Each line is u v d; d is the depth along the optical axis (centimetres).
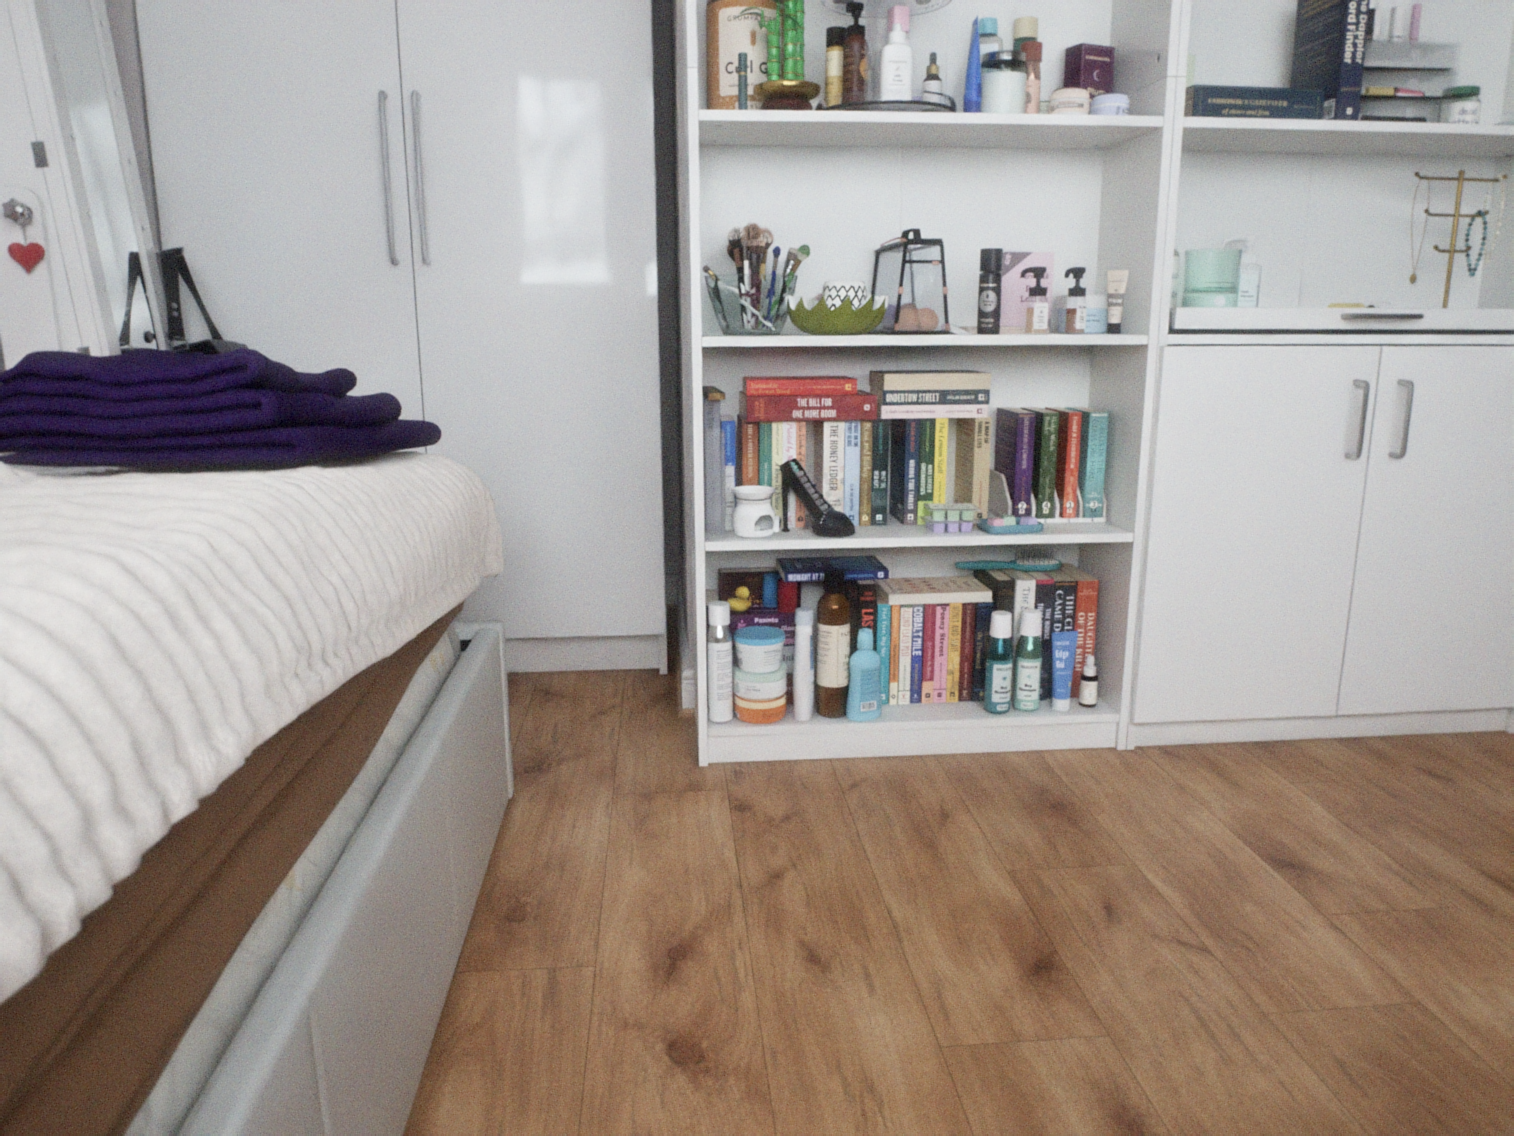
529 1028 122.3
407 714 132.1
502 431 227.6
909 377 193.0
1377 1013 123.4
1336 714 200.6
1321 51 183.2
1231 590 193.0
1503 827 168.2
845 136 185.6
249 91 208.6
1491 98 203.1
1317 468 189.0
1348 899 148.0
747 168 195.4
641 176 218.2
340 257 217.1
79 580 62.9
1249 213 204.5
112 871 54.1
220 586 76.3
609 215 219.4
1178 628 193.8
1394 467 190.1
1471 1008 123.9
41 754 51.2
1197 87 176.7
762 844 165.5
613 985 130.3
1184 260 205.6
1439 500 192.3
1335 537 192.3
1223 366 183.4
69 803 51.4
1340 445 188.4
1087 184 200.9
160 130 208.9
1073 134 183.6
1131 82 186.9
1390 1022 121.7
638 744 204.8
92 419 109.4
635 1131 106.5
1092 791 183.1
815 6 190.1
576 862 160.2
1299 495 189.9
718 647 191.7
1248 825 170.2
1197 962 133.9
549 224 218.9
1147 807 176.9
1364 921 142.5
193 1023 71.5
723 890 152.1
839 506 197.6
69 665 56.8
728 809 177.4
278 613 82.4
